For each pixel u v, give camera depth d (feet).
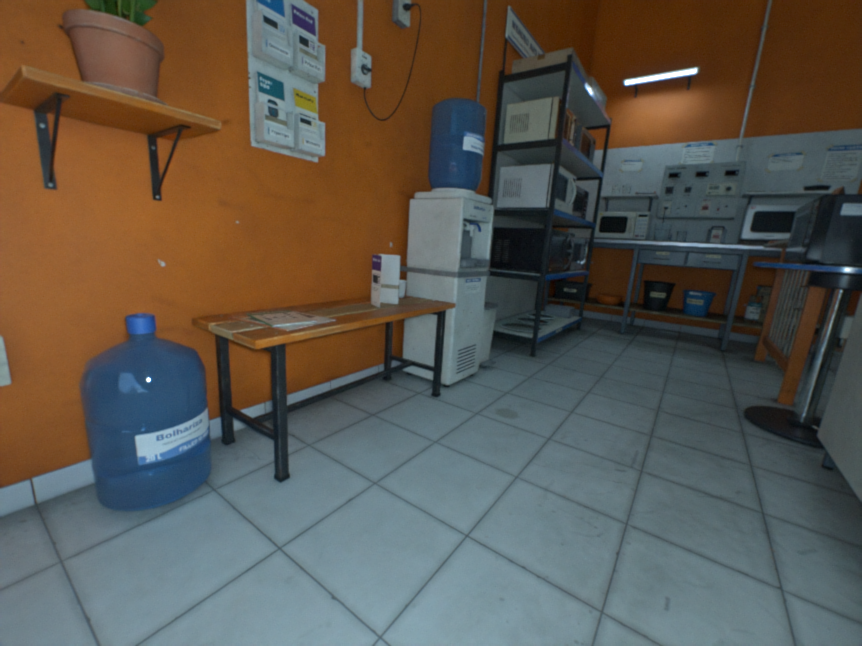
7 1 2.522
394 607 2.422
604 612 2.471
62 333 3.064
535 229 8.074
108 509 3.095
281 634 2.211
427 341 6.260
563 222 10.165
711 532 3.260
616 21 12.048
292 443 4.272
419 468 3.948
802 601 2.625
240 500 3.307
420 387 6.171
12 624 2.154
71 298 3.072
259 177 4.172
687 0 10.931
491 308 7.057
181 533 2.903
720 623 2.435
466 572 2.718
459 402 5.675
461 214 5.541
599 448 4.575
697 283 11.768
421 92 6.077
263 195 4.246
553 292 13.714
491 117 7.996
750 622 2.452
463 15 6.607
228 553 2.750
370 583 2.583
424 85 6.105
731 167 10.392
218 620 2.267
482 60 7.340
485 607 2.460
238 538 2.892
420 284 6.187
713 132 11.019
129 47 2.558
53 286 2.970
